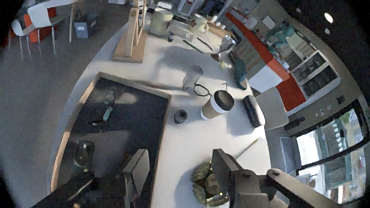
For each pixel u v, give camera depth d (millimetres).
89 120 198
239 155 365
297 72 2168
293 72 2202
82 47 1030
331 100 1302
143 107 292
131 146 236
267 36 1644
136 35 287
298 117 2200
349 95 790
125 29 423
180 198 229
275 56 1240
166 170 251
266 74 1533
